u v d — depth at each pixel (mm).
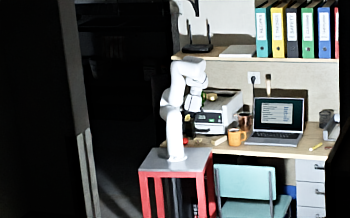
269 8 4552
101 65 8393
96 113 7968
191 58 4353
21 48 2615
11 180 2711
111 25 8615
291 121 4690
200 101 4700
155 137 7071
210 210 4597
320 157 4310
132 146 6876
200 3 4957
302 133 4661
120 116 7794
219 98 4972
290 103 4693
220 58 4689
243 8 4855
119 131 7330
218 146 4593
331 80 4784
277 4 4614
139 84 8103
